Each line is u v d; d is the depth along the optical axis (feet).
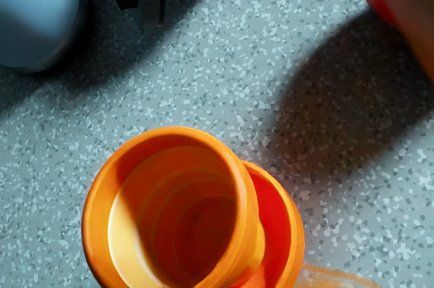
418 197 0.912
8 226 1.226
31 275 1.163
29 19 1.153
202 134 0.808
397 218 0.915
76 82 1.275
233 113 1.093
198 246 1.019
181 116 1.138
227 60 1.135
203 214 1.033
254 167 0.971
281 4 1.125
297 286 0.945
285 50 1.090
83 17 1.270
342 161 0.980
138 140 0.843
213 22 1.177
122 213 0.909
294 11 1.109
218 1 1.189
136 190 0.918
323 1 1.090
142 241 0.927
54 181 1.214
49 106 1.285
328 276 0.930
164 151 0.893
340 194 0.963
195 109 1.130
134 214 0.922
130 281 0.855
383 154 0.956
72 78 1.284
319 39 1.069
